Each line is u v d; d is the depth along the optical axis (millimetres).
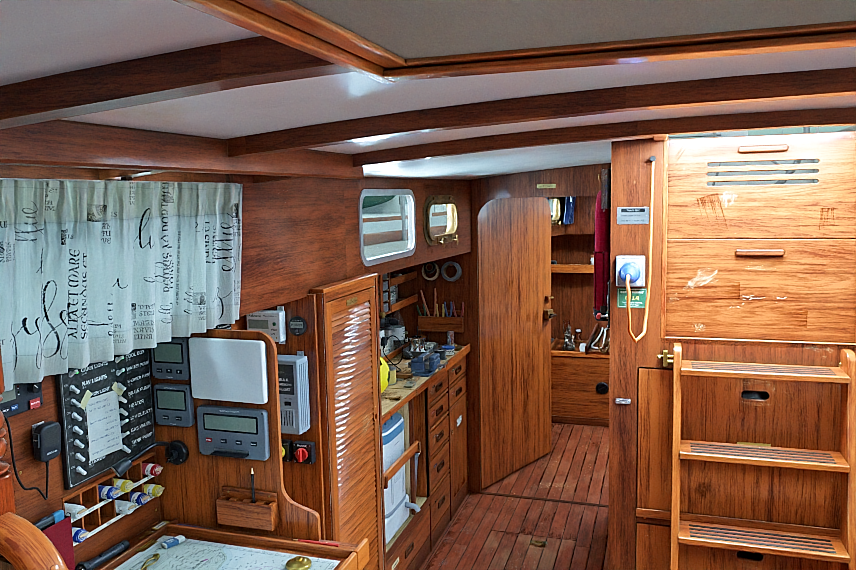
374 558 2872
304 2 417
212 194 1737
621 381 2425
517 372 4610
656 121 1712
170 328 1632
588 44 550
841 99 1443
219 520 1865
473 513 4076
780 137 2201
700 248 2310
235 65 696
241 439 1832
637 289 2373
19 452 1529
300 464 2469
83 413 1679
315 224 2438
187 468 1919
